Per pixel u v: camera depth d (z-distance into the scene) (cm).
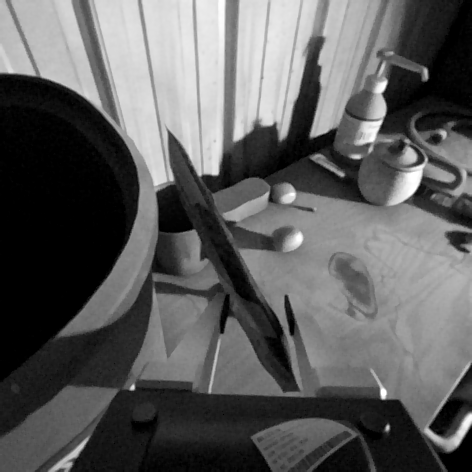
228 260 16.5
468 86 95.8
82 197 30.3
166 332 45.1
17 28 31.7
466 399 44.1
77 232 35.2
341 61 70.4
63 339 10.4
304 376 11.0
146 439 6.4
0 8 29.8
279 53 56.9
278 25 52.7
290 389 15.8
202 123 56.0
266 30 52.0
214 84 52.3
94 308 11.3
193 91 50.9
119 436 6.4
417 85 106.3
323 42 62.5
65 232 35.4
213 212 18.0
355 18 64.2
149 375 8.9
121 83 42.2
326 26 60.1
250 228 59.2
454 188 62.9
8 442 11.8
